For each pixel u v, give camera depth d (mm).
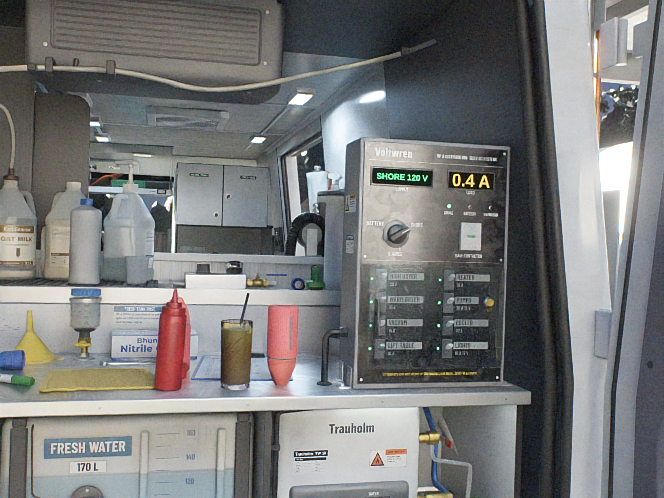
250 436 1560
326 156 3421
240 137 4504
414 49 1956
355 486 1570
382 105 2538
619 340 1400
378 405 1499
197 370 1692
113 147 5174
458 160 1590
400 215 1560
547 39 1493
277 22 1888
